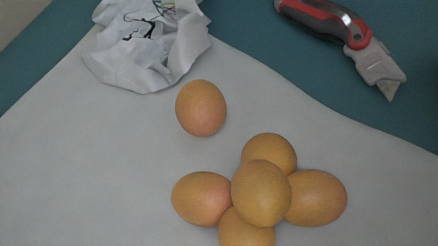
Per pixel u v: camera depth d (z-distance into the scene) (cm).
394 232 61.3
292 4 74.6
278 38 75.3
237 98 72.4
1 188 73.8
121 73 74.9
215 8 79.6
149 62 76.2
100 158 72.7
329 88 70.6
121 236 67.5
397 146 65.4
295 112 69.9
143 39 75.0
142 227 67.5
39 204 71.6
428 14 72.3
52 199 71.6
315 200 60.3
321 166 66.2
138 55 74.4
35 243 69.4
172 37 76.2
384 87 67.9
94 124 75.2
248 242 59.4
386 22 73.0
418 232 60.8
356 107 68.7
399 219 61.8
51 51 82.4
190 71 75.7
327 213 60.7
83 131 75.1
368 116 67.9
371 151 65.8
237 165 68.5
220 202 62.6
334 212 60.9
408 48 70.8
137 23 78.6
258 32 76.4
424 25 71.7
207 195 62.6
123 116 74.8
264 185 57.4
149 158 71.3
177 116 69.2
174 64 72.7
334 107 69.3
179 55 72.0
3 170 74.9
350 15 71.8
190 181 63.7
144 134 73.0
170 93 74.9
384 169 64.5
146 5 80.6
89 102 76.9
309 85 71.3
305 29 74.2
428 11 72.5
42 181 73.0
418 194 62.5
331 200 60.6
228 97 72.8
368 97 69.0
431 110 66.6
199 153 70.2
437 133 65.3
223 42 76.6
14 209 72.0
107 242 67.5
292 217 61.1
